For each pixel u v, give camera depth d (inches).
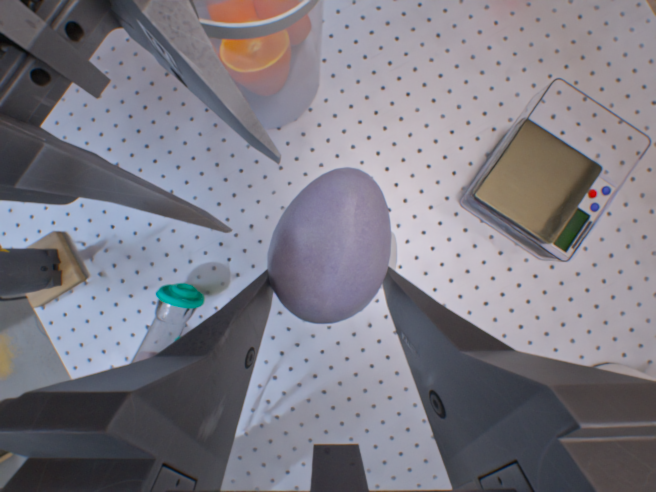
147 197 2.87
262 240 11.27
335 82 11.14
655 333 10.62
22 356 42.89
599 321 10.71
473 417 2.15
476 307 10.91
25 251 10.19
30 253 10.27
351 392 11.12
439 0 10.96
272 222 11.25
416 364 3.21
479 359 2.00
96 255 11.57
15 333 42.94
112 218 11.54
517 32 10.83
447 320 2.71
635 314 10.65
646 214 10.63
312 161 11.18
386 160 11.06
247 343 3.24
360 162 11.33
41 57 2.46
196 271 11.39
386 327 11.06
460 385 2.29
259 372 11.28
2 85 2.55
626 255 10.66
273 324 11.26
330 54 11.15
